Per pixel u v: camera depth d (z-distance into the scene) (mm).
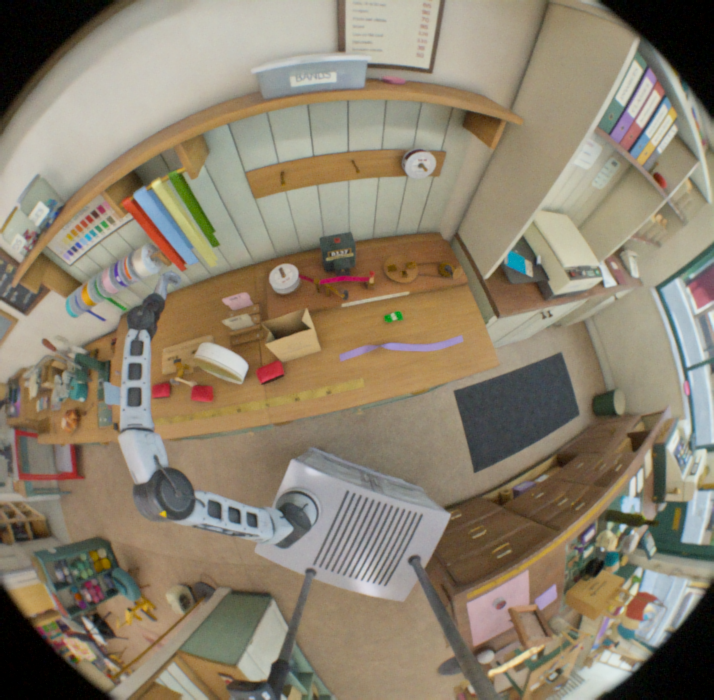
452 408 1582
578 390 1612
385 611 1076
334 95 258
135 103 166
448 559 730
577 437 1457
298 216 707
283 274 725
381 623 1029
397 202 736
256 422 683
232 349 754
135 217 349
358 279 759
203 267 779
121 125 191
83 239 374
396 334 777
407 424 1549
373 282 772
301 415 694
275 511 600
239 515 464
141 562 1024
